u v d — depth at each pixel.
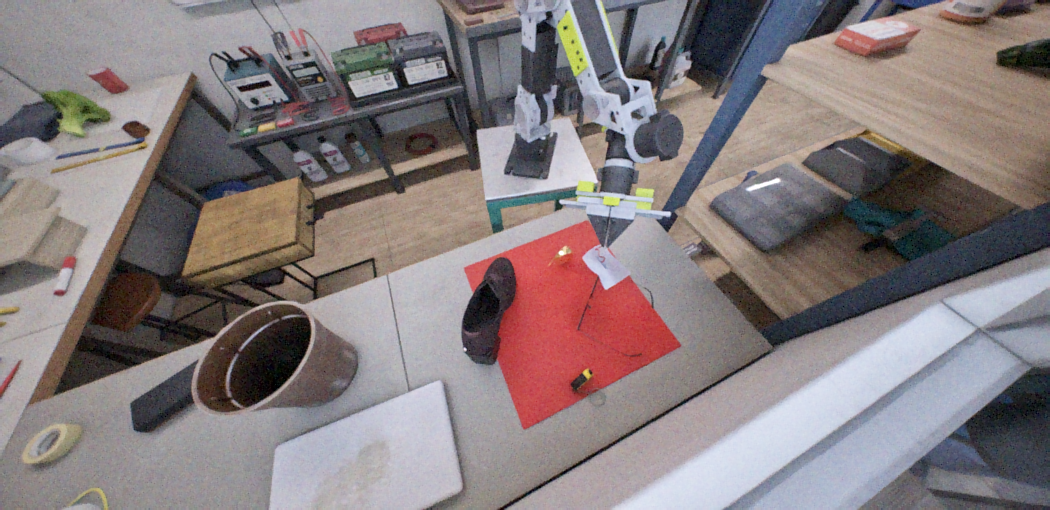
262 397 0.451
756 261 0.631
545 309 0.591
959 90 0.383
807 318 0.519
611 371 0.520
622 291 0.608
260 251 0.947
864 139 0.739
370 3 1.575
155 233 1.612
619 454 0.380
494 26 1.377
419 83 1.561
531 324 0.574
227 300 1.389
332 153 1.767
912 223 0.566
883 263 0.618
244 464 0.461
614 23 2.228
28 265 0.809
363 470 0.434
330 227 1.843
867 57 0.442
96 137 1.162
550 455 0.455
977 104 0.364
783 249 0.646
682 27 1.852
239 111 1.462
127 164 1.056
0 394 0.613
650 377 0.515
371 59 1.385
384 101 1.518
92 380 1.153
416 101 1.547
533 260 0.659
